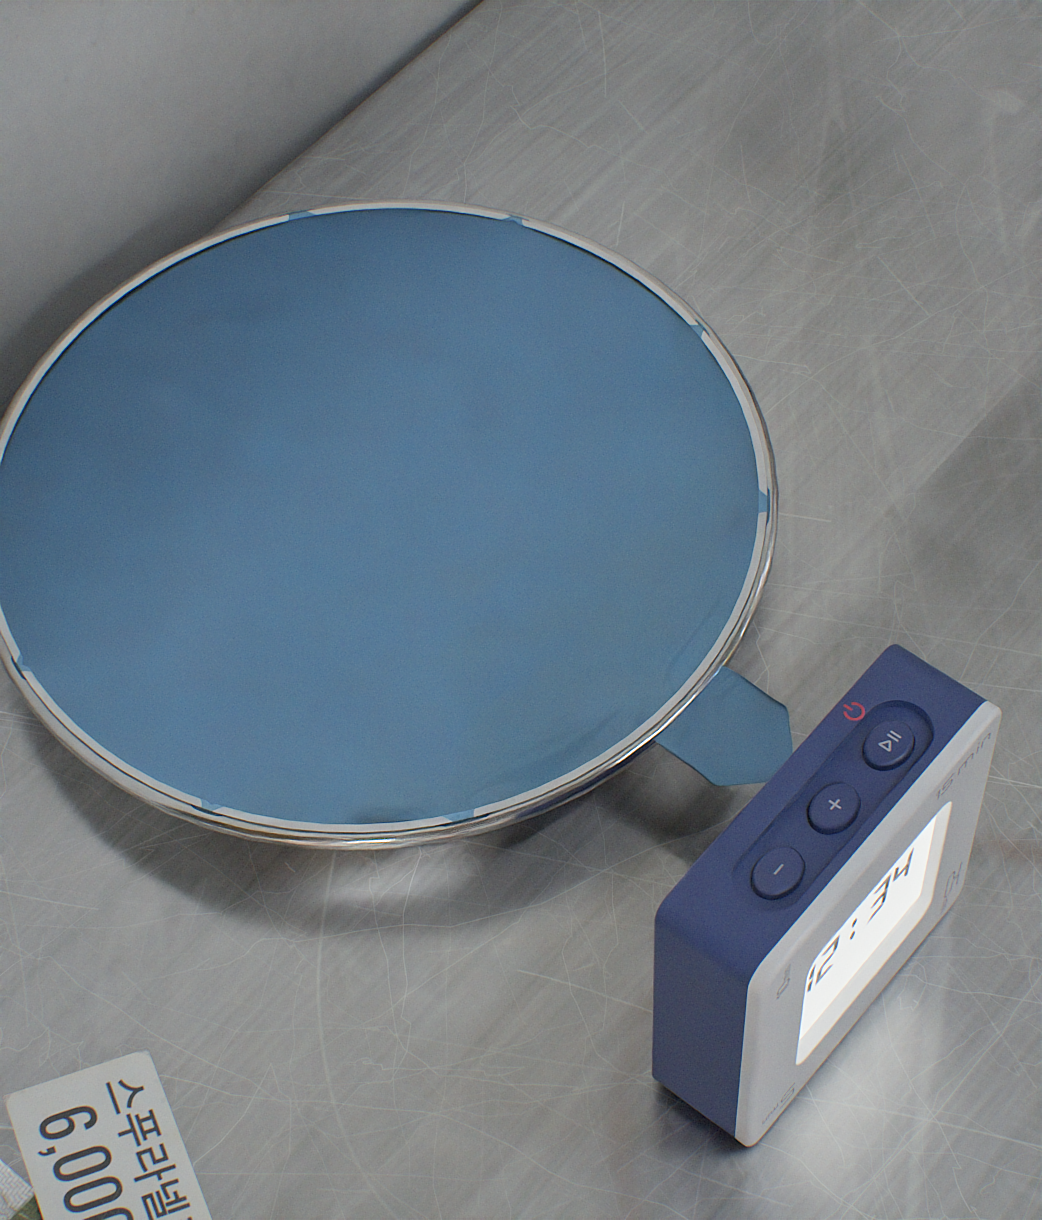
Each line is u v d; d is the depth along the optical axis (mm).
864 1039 512
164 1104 507
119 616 549
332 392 582
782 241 633
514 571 552
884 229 634
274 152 657
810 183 644
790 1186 495
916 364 609
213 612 549
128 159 610
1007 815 539
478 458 570
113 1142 501
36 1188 494
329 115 668
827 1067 509
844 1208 492
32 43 561
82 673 541
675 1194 495
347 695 535
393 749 528
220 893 536
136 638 546
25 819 547
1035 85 660
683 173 647
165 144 618
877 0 680
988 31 672
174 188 631
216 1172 501
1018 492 587
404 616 546
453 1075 510
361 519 561
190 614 549
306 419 578
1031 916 526
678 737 528
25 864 541
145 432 577
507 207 643
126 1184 496
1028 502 585
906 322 617
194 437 576
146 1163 499
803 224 636
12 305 605
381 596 550
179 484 569
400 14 669
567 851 538
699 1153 499
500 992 520
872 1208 492
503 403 578
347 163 653
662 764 549
